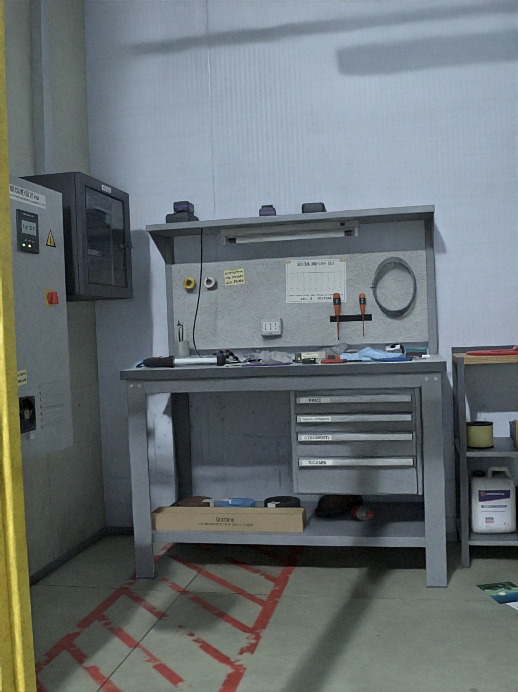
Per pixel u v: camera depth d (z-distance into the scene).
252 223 3.312
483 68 3.371
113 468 3.815
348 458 2.907
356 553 3.352
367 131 3.490
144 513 3.102
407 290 3.420
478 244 3.404
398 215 3.229
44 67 3.216
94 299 3.407
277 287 3.545
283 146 3.575
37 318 2.646
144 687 2.142
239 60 3.605
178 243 3.701
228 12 3.608
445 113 3.414
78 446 3.564
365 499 3.553
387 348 3.083
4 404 0.886
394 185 3.474
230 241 3.455
